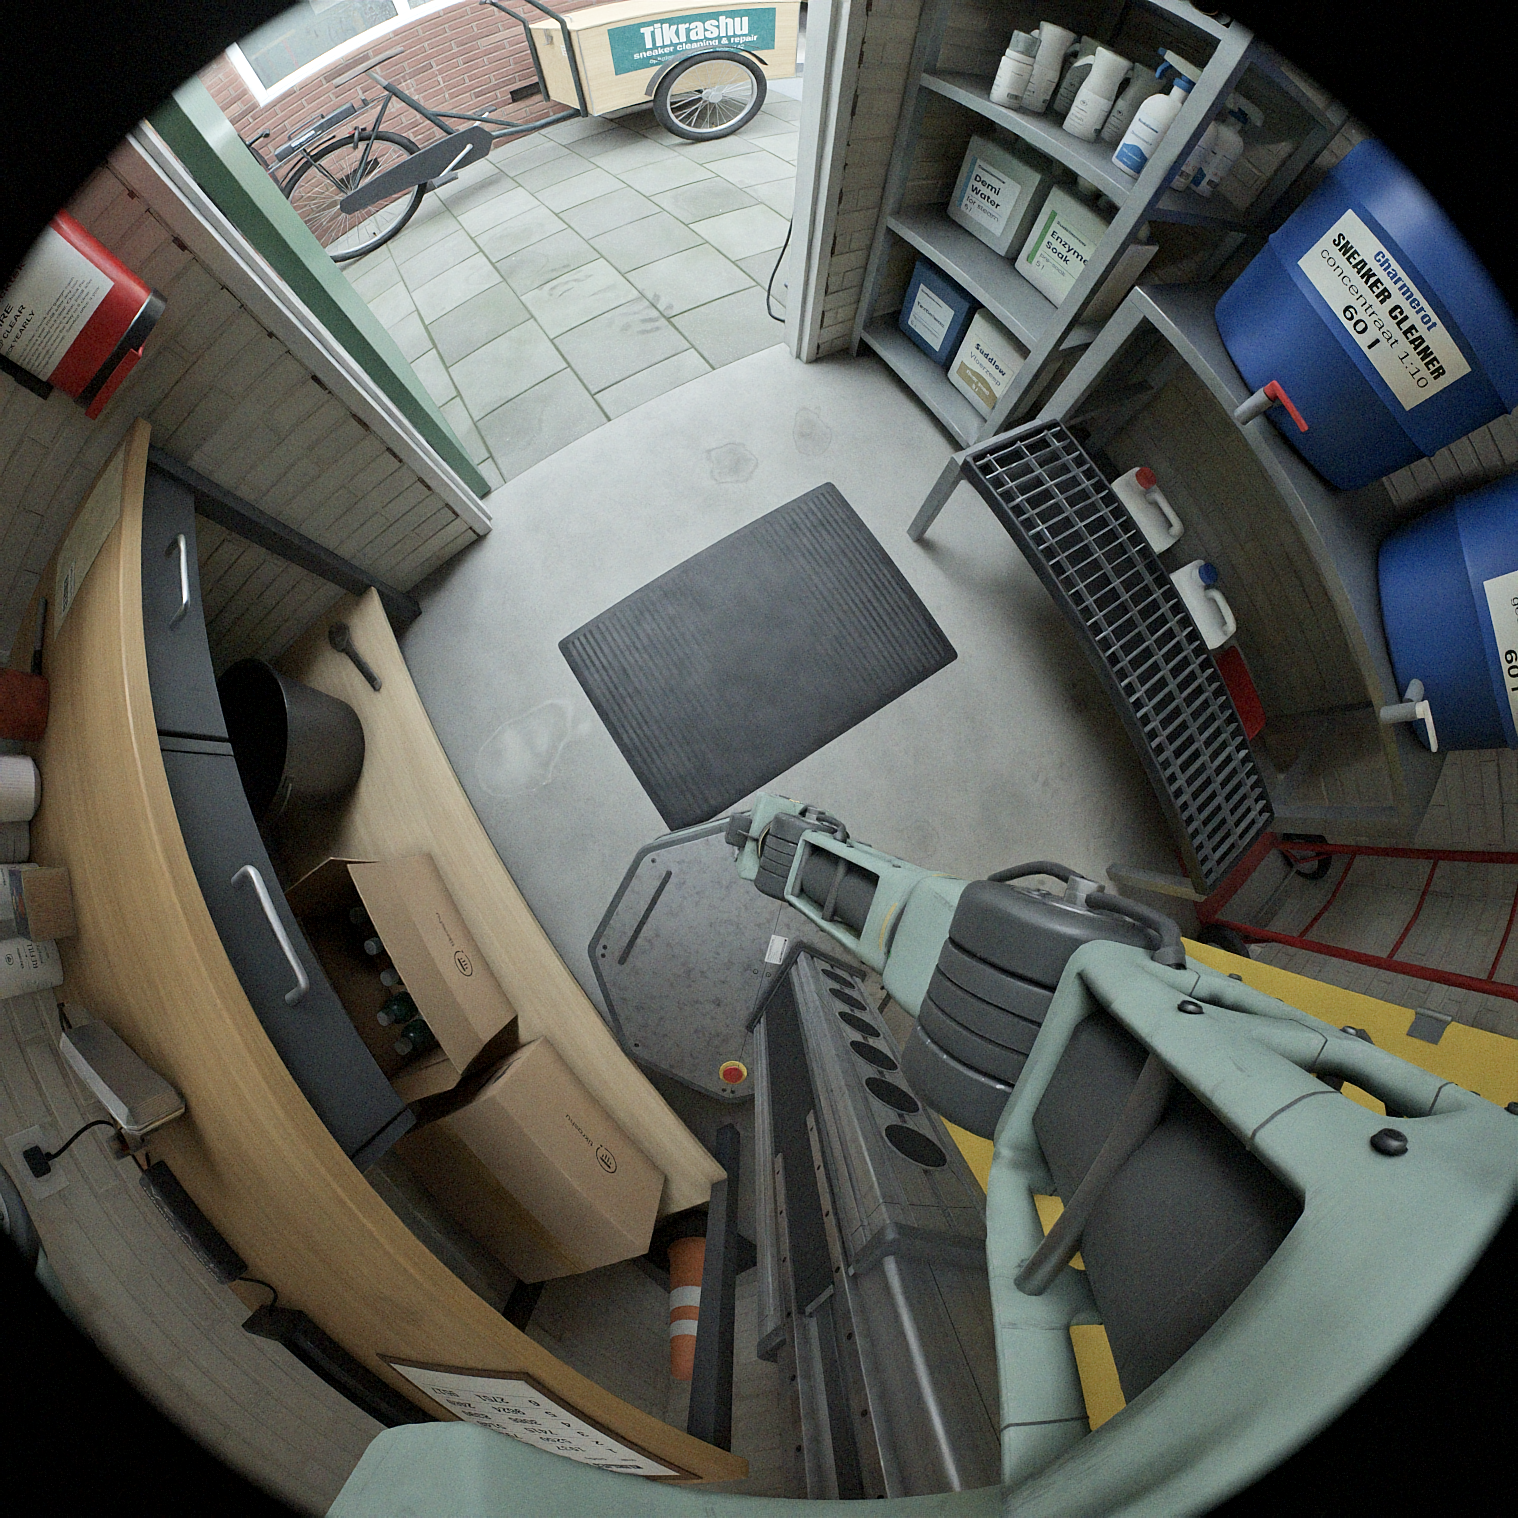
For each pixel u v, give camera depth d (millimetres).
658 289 1240
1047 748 1173
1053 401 798
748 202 1269
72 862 262
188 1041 256
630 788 1167
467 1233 756
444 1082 673
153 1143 245
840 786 1168
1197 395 807
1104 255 454
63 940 257
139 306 148
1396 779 448
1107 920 163
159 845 268
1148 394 899
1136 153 283
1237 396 456
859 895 347
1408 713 376
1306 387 348
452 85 790
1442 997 406
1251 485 824
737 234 1256
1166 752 804
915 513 1200
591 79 827
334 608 965
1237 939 977
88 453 261
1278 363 367
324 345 497
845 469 1205
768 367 1221
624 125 1319
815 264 869
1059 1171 90
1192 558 1142
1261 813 817
